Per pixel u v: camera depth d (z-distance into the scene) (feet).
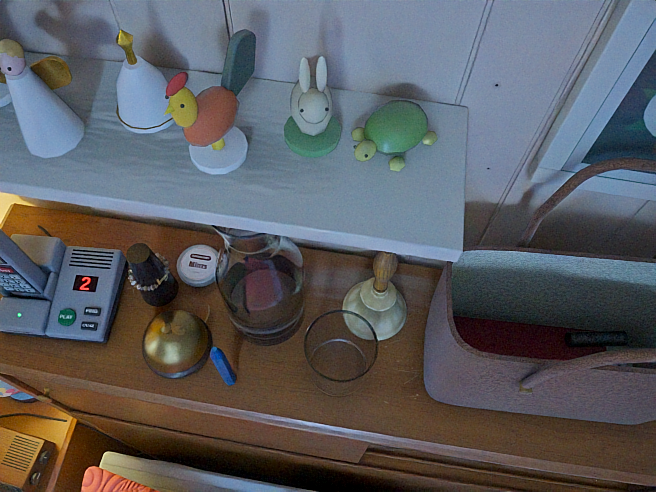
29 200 2.482
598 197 1.775
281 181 1.378
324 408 2.029
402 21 1.314
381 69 1.460
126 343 2.140
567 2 1.190
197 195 1.352
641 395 1.587
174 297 2.233
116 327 2.172
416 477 3.046
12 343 2.128
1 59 1.179
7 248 1.837
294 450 3.012
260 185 1.370
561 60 1.330
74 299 2.113
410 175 1.394
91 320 2.083
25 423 3.630
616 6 1.162
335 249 2.402
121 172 1.384
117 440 4.293
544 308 2.074
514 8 1.228
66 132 1.382
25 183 1.363
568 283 1.927
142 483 3.143
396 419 2.013
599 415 1.789
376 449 3.104
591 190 1.630
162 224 2.469
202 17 1.403
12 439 3.404
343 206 1.343
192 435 3.105
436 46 1.362
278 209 1.335
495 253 1.699
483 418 2.018
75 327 2.073
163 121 1.442
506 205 1.903
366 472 3.210
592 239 1.995
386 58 1.424
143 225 2.413
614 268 1.729
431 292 2.274
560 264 1.745
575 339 2.022
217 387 2.061
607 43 1.191
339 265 2.330
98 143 1.427
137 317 2.195
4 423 3.626
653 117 1.352
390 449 3.105
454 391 1.793
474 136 1.627
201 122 1.236
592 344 2.027
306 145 1.404
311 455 3.082
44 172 1.381
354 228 1.312
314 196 1.356
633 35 1.157
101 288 2.129
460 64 1.399
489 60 1.371
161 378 2.073
